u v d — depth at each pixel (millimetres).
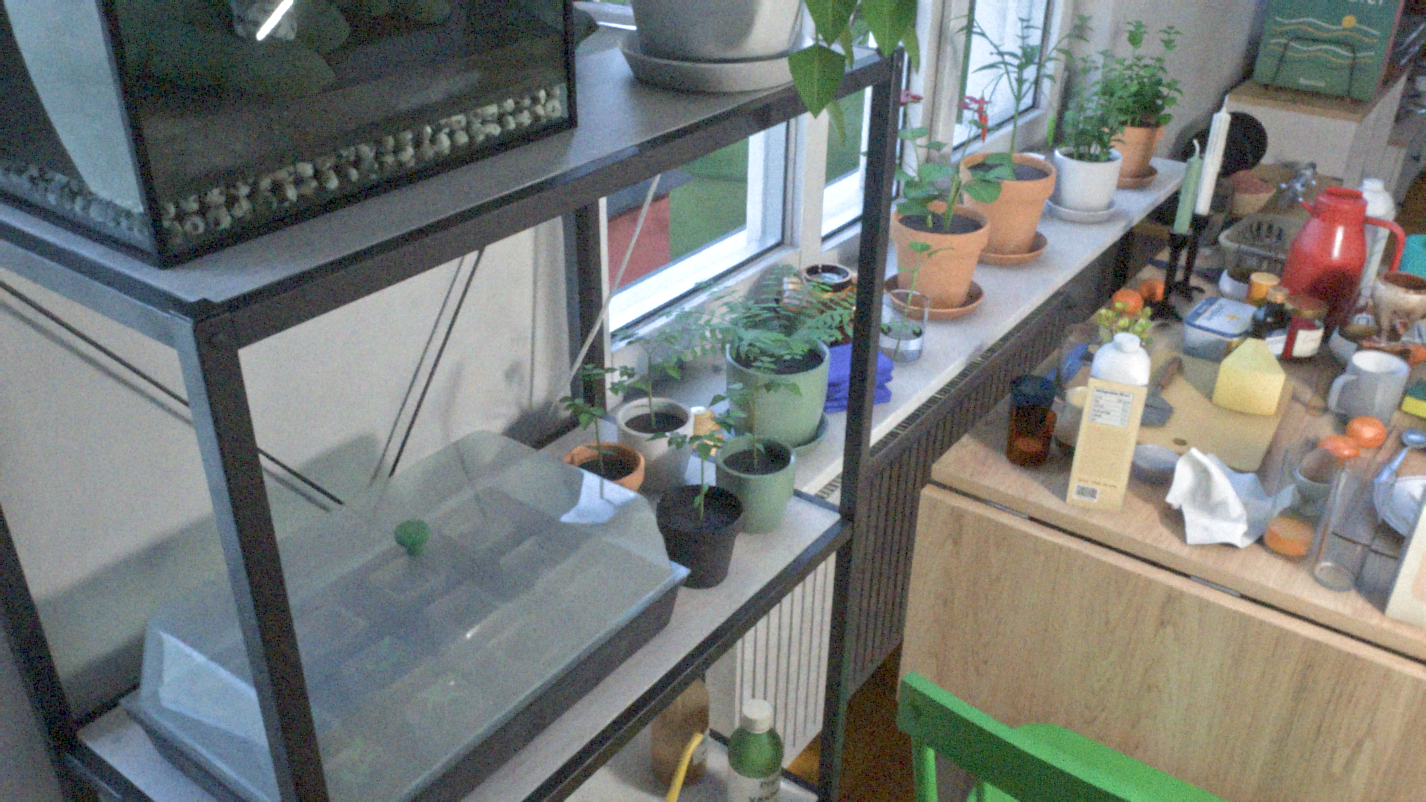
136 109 549
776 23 862
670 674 1009
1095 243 2147
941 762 2004
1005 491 1653
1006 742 1135
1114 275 2964
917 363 1738
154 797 889
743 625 1074
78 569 940
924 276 1840
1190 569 1529
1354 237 1976
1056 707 1710
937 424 2099
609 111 828
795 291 1527
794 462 1163
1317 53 3286
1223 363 1803
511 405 1306
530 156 742
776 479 1146
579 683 959
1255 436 1753
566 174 714
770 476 1142
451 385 1220
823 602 1928
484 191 686
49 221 636
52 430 888
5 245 621
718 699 1791
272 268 587
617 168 737
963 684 1799
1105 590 1584
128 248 596
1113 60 2581
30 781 962
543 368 1331
